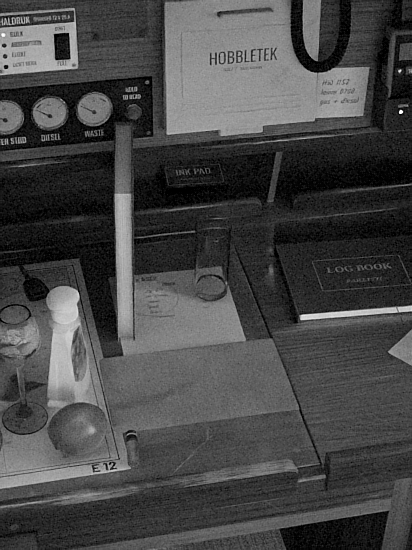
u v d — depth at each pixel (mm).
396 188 1826
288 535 2055
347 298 1620
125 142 1503
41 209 1790
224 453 1412
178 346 1558
